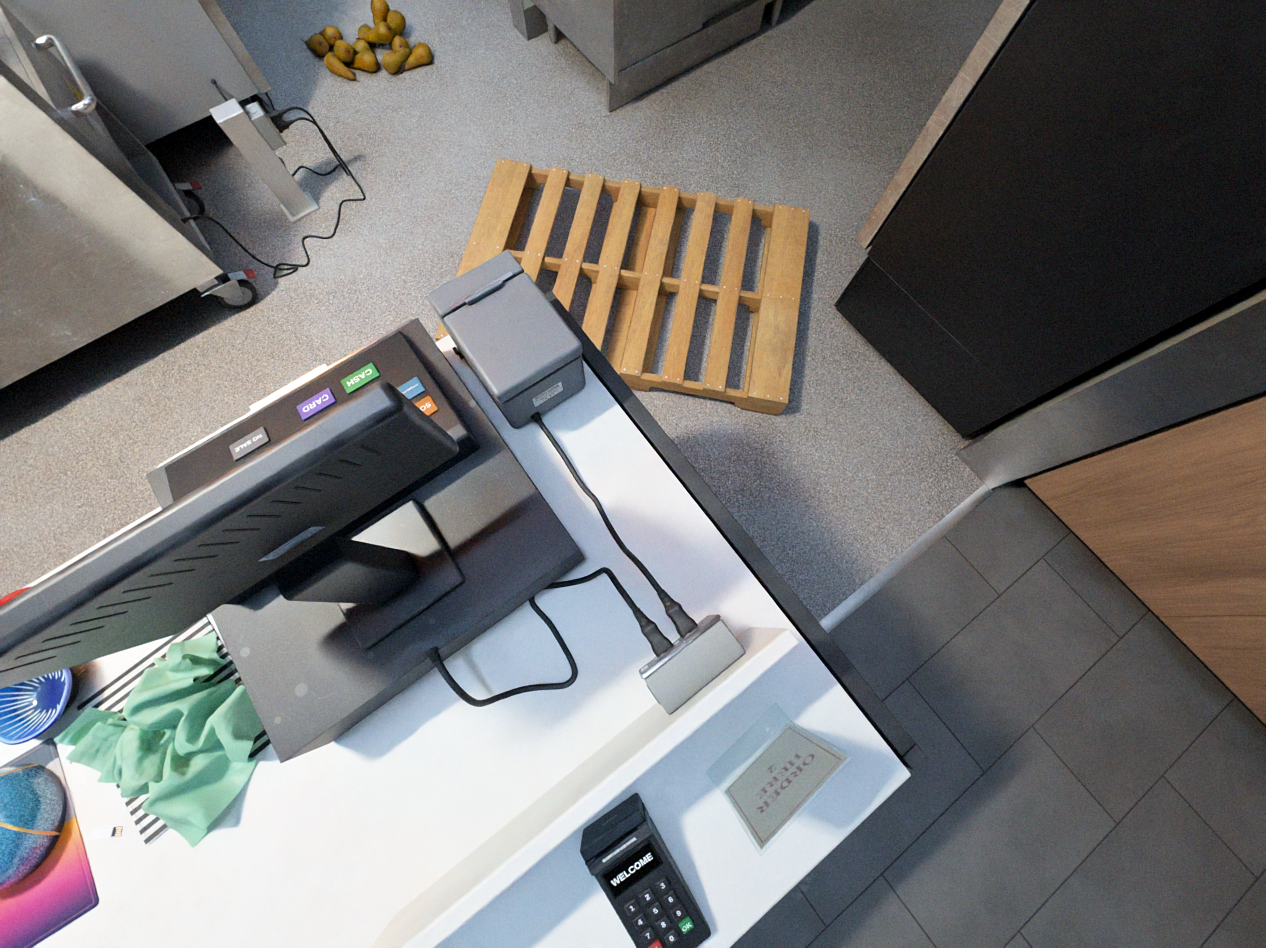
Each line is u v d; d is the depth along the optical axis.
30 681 0.674
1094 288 1.125
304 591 0.438
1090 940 1.316
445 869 0.628
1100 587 1.580
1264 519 1.103
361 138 2.098
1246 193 0.860
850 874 1.356
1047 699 1.485
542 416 0.806
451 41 2.266
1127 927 1.325
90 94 1.319
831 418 1.742
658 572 0.735
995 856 1.369
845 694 0.689
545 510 0.652
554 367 0.697
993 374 1.455
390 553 0.560
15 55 1.274
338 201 2.002
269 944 0.605
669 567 0.737
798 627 0.721
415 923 0.508
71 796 0.648
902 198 1.393
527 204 1.981
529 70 2.216
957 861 1.366
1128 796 1.413
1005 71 1.034
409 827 0.640
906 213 1.391
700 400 1.759
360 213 1.986
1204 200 0.906
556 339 0.693
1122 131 0.942
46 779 0.641
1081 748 1.447
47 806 0.624
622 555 0.742
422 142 2.093
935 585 1.579
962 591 1.574
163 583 0.335
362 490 0.431
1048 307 1.227
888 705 1.478
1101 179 1.007
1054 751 1.445
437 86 2.186
